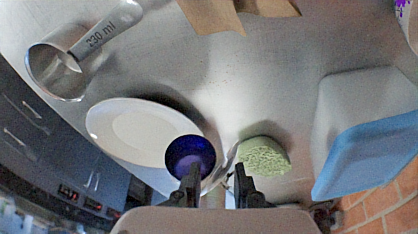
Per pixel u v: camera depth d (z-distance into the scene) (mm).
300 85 229
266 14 132
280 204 657
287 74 218
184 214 87
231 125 297
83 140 1394
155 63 217
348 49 182
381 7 137
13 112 865
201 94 251
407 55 169
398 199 276
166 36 191
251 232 73
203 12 151
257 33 183
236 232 74
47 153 1059
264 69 215
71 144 1273
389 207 310
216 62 213
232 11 128
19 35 180
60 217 1081
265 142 294
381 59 183
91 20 175
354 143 140
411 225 203
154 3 164
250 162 319
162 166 378
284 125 291
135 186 1968
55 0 154
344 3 145
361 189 248
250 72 220
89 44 142
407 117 124
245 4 139
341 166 174
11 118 846
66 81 210
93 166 1435
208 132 314
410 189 235
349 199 573
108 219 1386
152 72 227
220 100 257
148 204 2061
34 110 985
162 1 163
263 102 256
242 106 264
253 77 225
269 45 192
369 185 244
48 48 187
